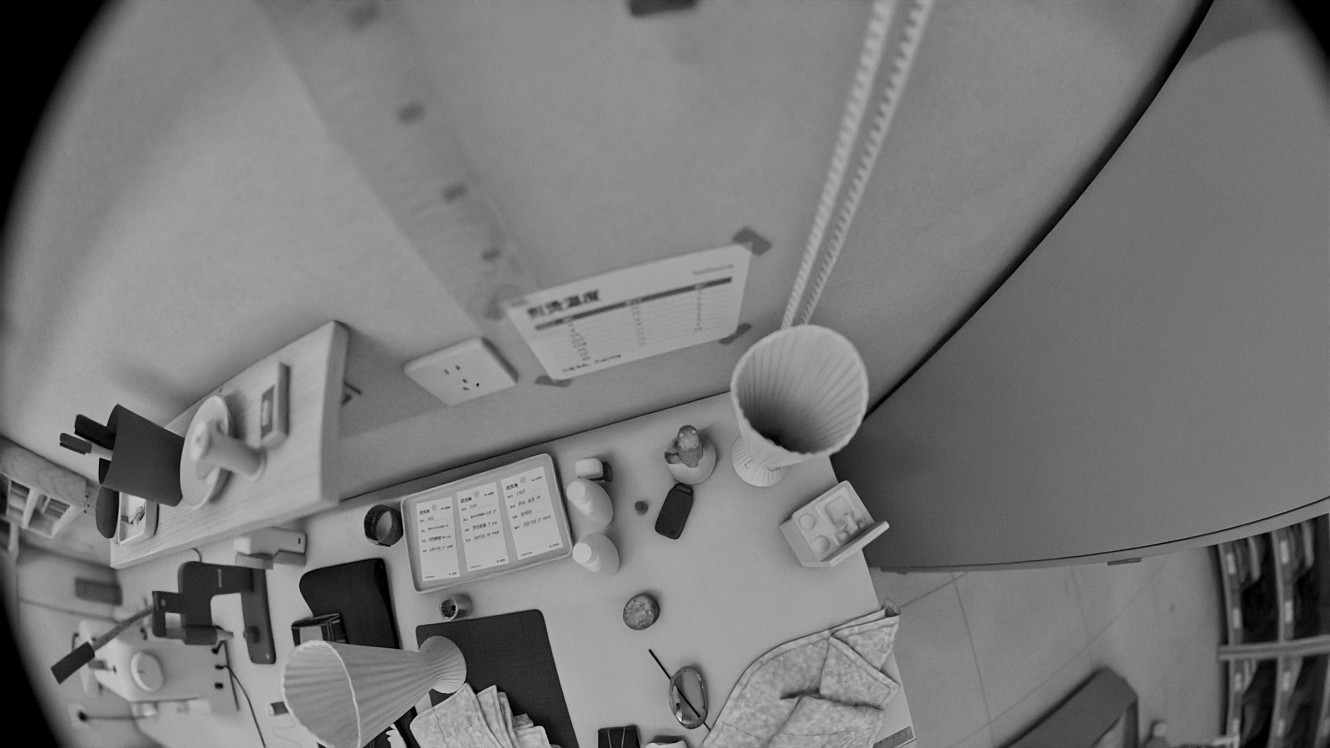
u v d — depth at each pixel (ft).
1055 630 3.618
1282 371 0.379
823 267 1.072
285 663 0.788
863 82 0.534
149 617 1.221
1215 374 0.654
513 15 0.389
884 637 1.573
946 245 1.292
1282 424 0.392
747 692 1.520
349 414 1.139
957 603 3.844
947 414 2.314
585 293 1.047
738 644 1.608
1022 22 0.468
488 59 0.439
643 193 0.807
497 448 1.824
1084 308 1.187
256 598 1.478
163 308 0.409
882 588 3.943
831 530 1.471
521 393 1.432
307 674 0.862
